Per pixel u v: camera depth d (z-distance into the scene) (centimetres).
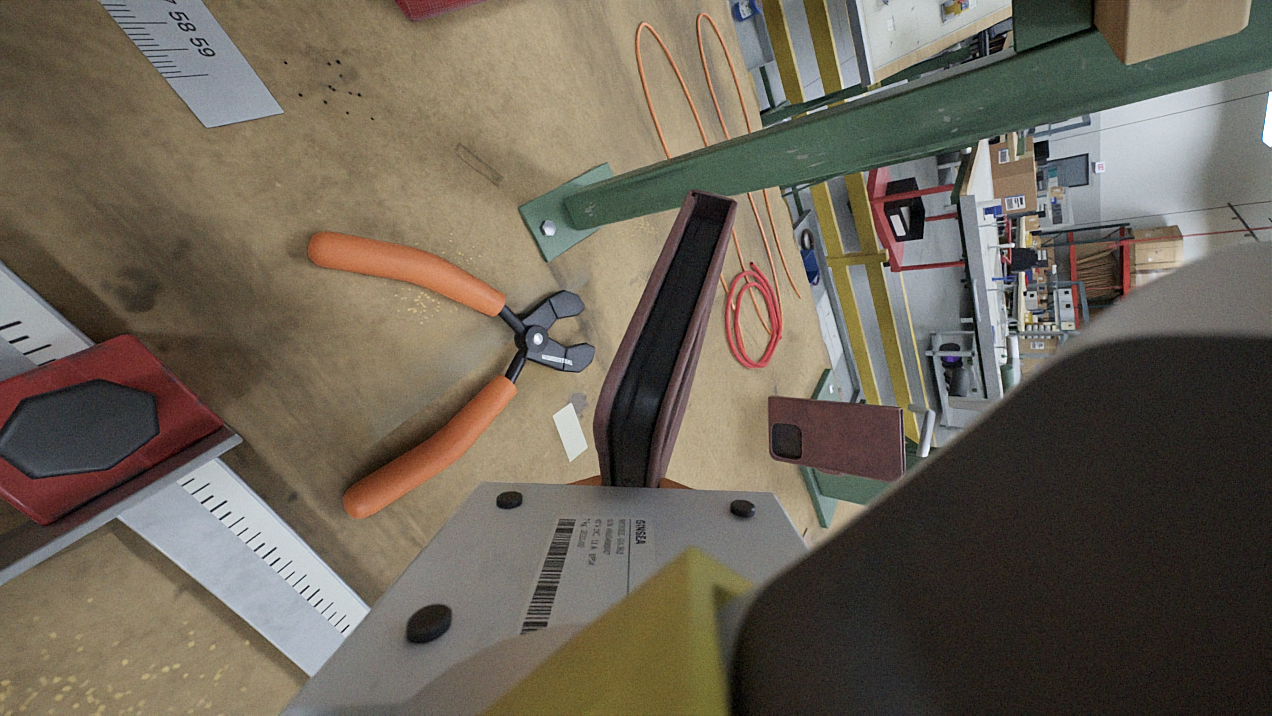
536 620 7.1
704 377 48.0
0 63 17.1
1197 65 15.1
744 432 53.5
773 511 11.2
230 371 20.6
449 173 28.5
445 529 9.6
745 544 9.6
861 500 62.4
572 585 8.0
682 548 9.4
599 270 37.6
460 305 28.6
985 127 18.4
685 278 12.4
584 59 37.6
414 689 5.9
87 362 16.0
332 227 23.7
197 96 20.3
